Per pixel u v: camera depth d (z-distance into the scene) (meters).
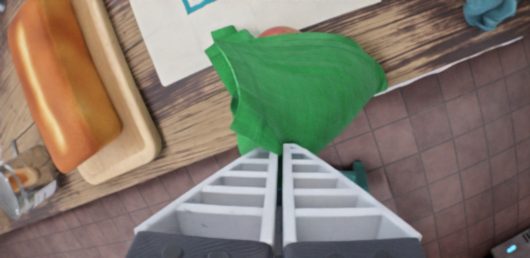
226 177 0.097
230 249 0.061
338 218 0.075
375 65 0.281
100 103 0.338
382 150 1.160
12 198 0.334
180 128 0.376
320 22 0.314
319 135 0.160
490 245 1.200
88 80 0.329
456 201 1.167
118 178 0.418
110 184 0.425
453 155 1.115
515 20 0.267
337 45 0.249
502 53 0.957
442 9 0.285
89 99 0.321
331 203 0.086
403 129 1.123
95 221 1.550
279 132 0.128
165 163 0.395
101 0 0.336
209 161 1.294
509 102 1.005
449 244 1.233
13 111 0.431
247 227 0.077
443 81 1.042
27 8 0.266
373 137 1.152
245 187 0.088
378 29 0.306
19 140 0.447
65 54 0.298
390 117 1.119
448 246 1.237
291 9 0.314
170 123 0.377
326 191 0.087
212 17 0.328
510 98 0.999
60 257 1.779
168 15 0.336
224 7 0.323
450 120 1.078
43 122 0.301
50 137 0.305
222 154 1.274
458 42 0.292
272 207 0.078
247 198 0.086
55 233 1.695
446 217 1.196
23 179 0.356
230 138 0.369
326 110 0.172
